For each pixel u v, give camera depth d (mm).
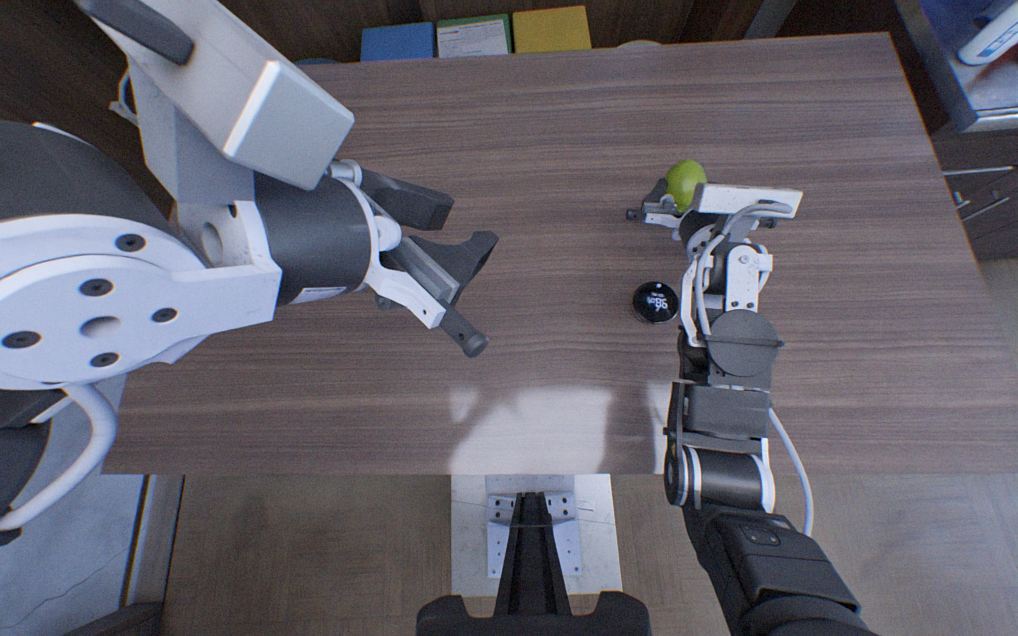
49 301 89
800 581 232
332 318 623
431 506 1289
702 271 350
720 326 350
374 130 726
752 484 344
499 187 675
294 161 97
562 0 1244
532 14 1203
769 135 675
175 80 91
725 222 374
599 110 710
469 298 620
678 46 742
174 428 587
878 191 633
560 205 659
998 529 1181
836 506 1223
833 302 585
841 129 670
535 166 684
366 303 628
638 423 552
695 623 1157
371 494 1310
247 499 1328
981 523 1188
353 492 1315
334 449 565
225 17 87
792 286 596
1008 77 646
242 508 1321
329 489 1322
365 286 195
